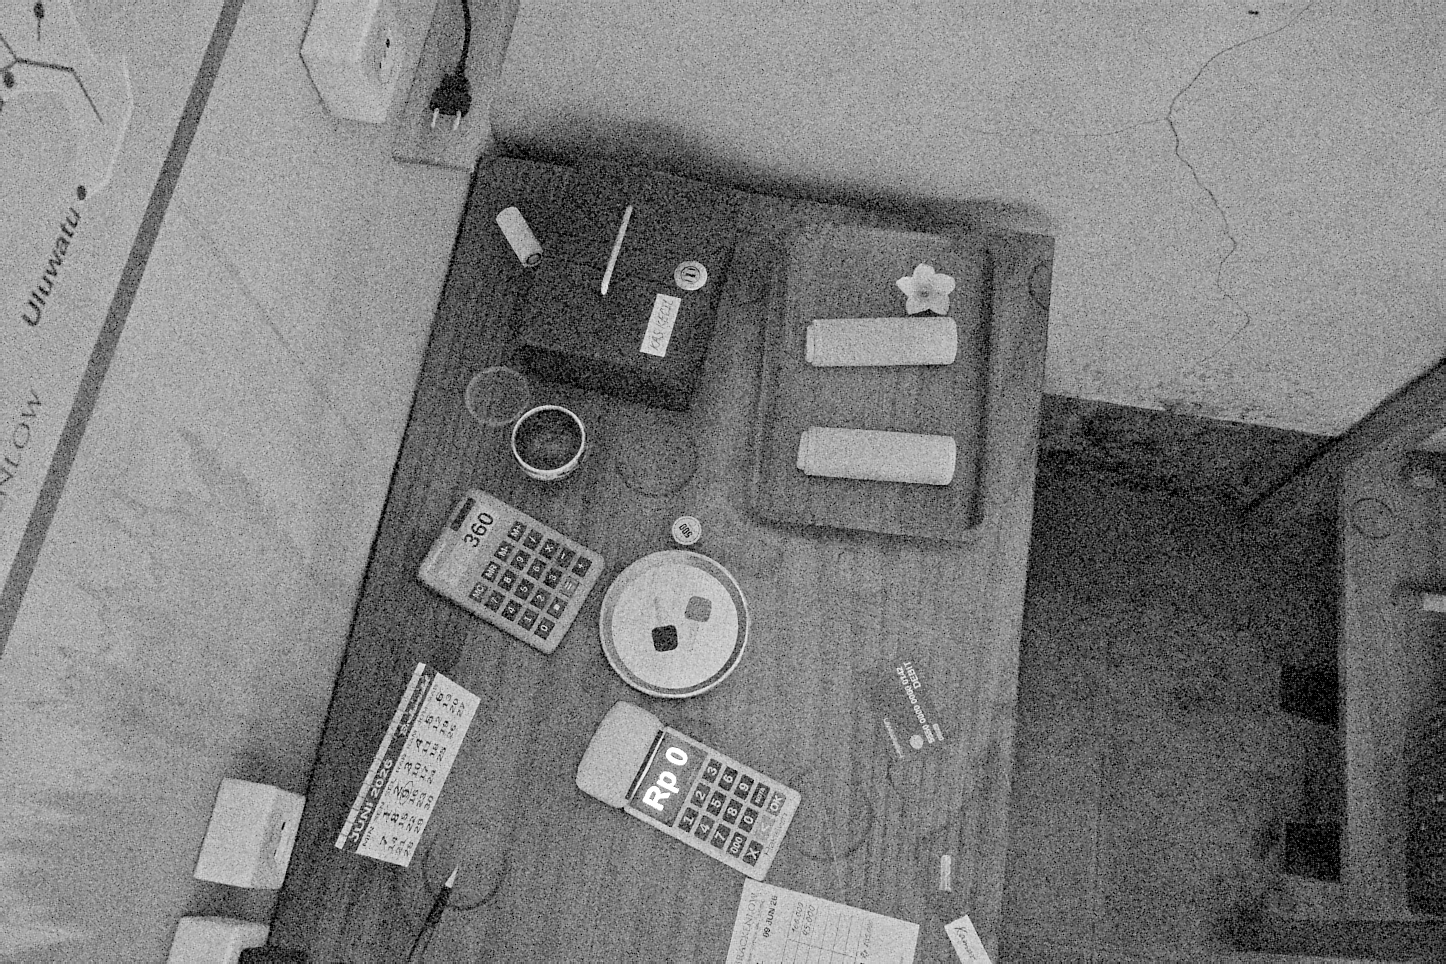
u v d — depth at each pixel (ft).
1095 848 5.694
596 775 3.188
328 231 2.936
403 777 3.150
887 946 3.214
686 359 3.493
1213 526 6.235
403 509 3.632
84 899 2.288
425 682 3.137
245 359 2.603
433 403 3.749
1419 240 3.932
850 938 3.221
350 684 3.453
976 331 3.817
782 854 3.296
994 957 3.210
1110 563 6.167
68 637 2.099
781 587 3.551
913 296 3.818
